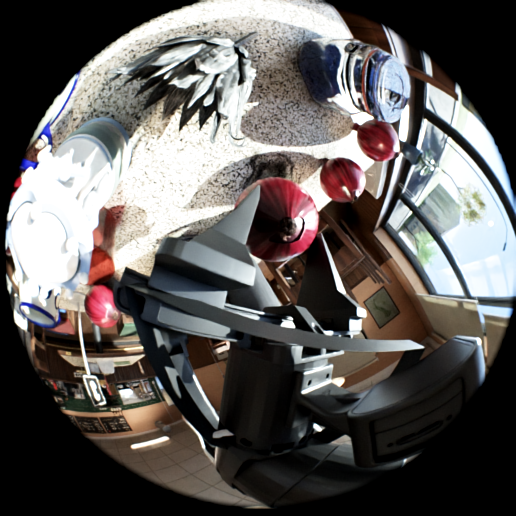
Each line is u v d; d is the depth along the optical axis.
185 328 0.054
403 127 0.378
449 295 0.820
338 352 0.066
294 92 0.111
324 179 0.204
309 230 0.114
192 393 0.187
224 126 0.121
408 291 1.708
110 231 0.132
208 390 3.519
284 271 3.086
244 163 0.170
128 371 1.751
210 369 3.615
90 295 0.133
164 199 0.152
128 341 2.260
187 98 0.078
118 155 0.066
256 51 0.058
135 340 2.417
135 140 0.085
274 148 0.169
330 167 0.190
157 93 0.059
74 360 0.288
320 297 0.121
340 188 0.192
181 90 0.069
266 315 0.077
